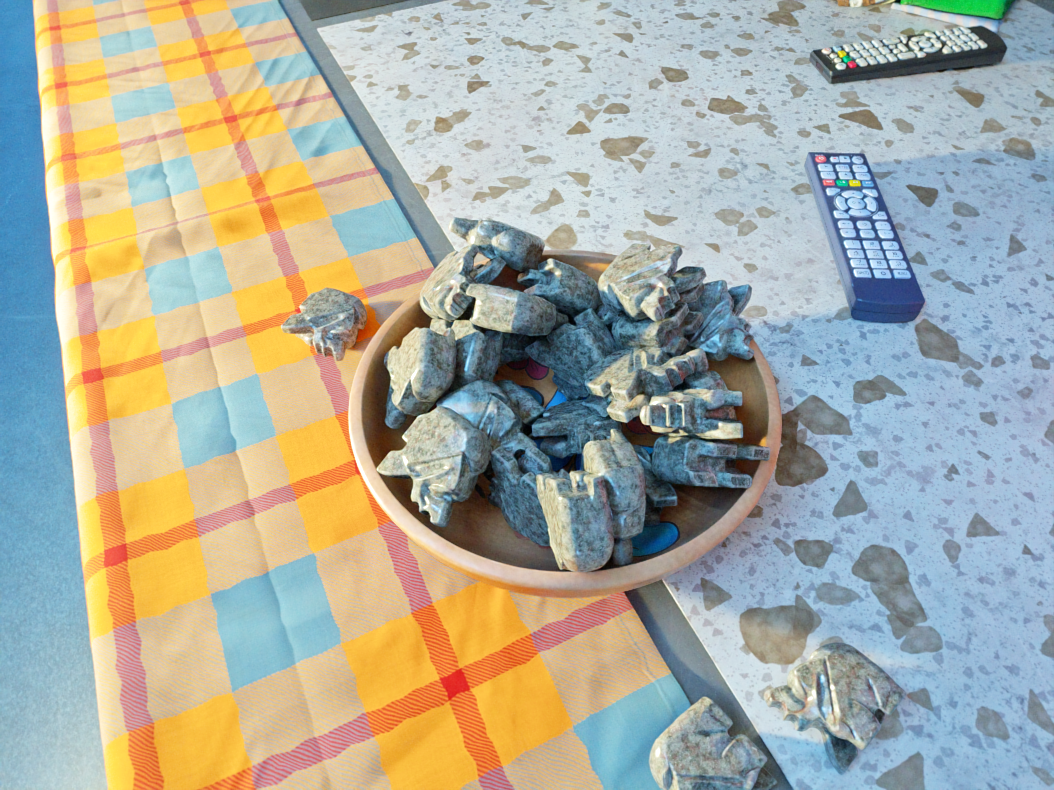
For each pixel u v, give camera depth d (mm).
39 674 1231
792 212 619
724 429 351
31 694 1210
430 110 725
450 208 627
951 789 346
